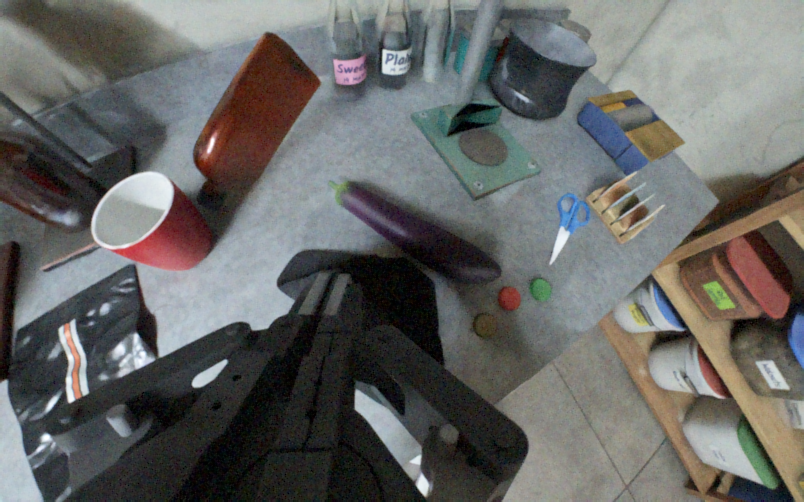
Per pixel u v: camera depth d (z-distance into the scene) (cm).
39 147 19.2
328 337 8.5
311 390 6.0
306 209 32.4
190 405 6.9
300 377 6.3
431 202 34.9
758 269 60.7
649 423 102.4
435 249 27.6
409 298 29.1
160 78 30.1
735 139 68.3
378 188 34.9
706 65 66.8
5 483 15.4
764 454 67.9
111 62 26.0
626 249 36.0
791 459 56.1
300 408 5.5
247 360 6.6
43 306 22.8
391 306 28.6
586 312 31.1
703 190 45.7
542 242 34.5
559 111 40.7
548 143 43.3
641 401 106.5
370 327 15.7
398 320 28.0
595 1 56.4
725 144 71.4
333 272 15.1
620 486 90.4
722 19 57.7
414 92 44.5
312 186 33.9
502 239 33.9
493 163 37.3
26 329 21.1
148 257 21.3
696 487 87.2
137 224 24.3
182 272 27.1
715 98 68.7
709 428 82.0
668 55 75.0
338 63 34.9
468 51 30.7
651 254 36.3
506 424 5.7
